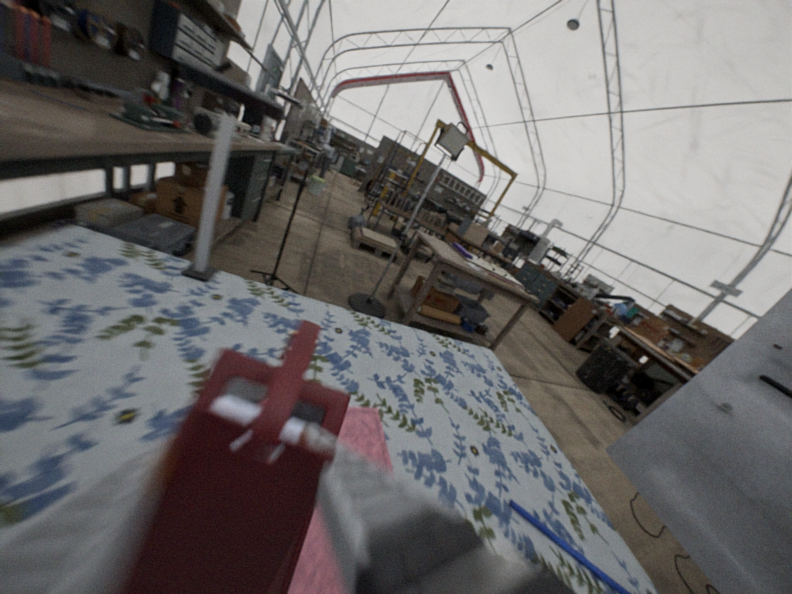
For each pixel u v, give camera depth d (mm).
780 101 3094
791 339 616
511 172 7367
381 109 12561
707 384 766
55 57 793
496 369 832
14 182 1060
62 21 708
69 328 311
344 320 677
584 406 2557
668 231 6049
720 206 4865
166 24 1155
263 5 2744
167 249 1233
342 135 12529
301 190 1432
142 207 1483
